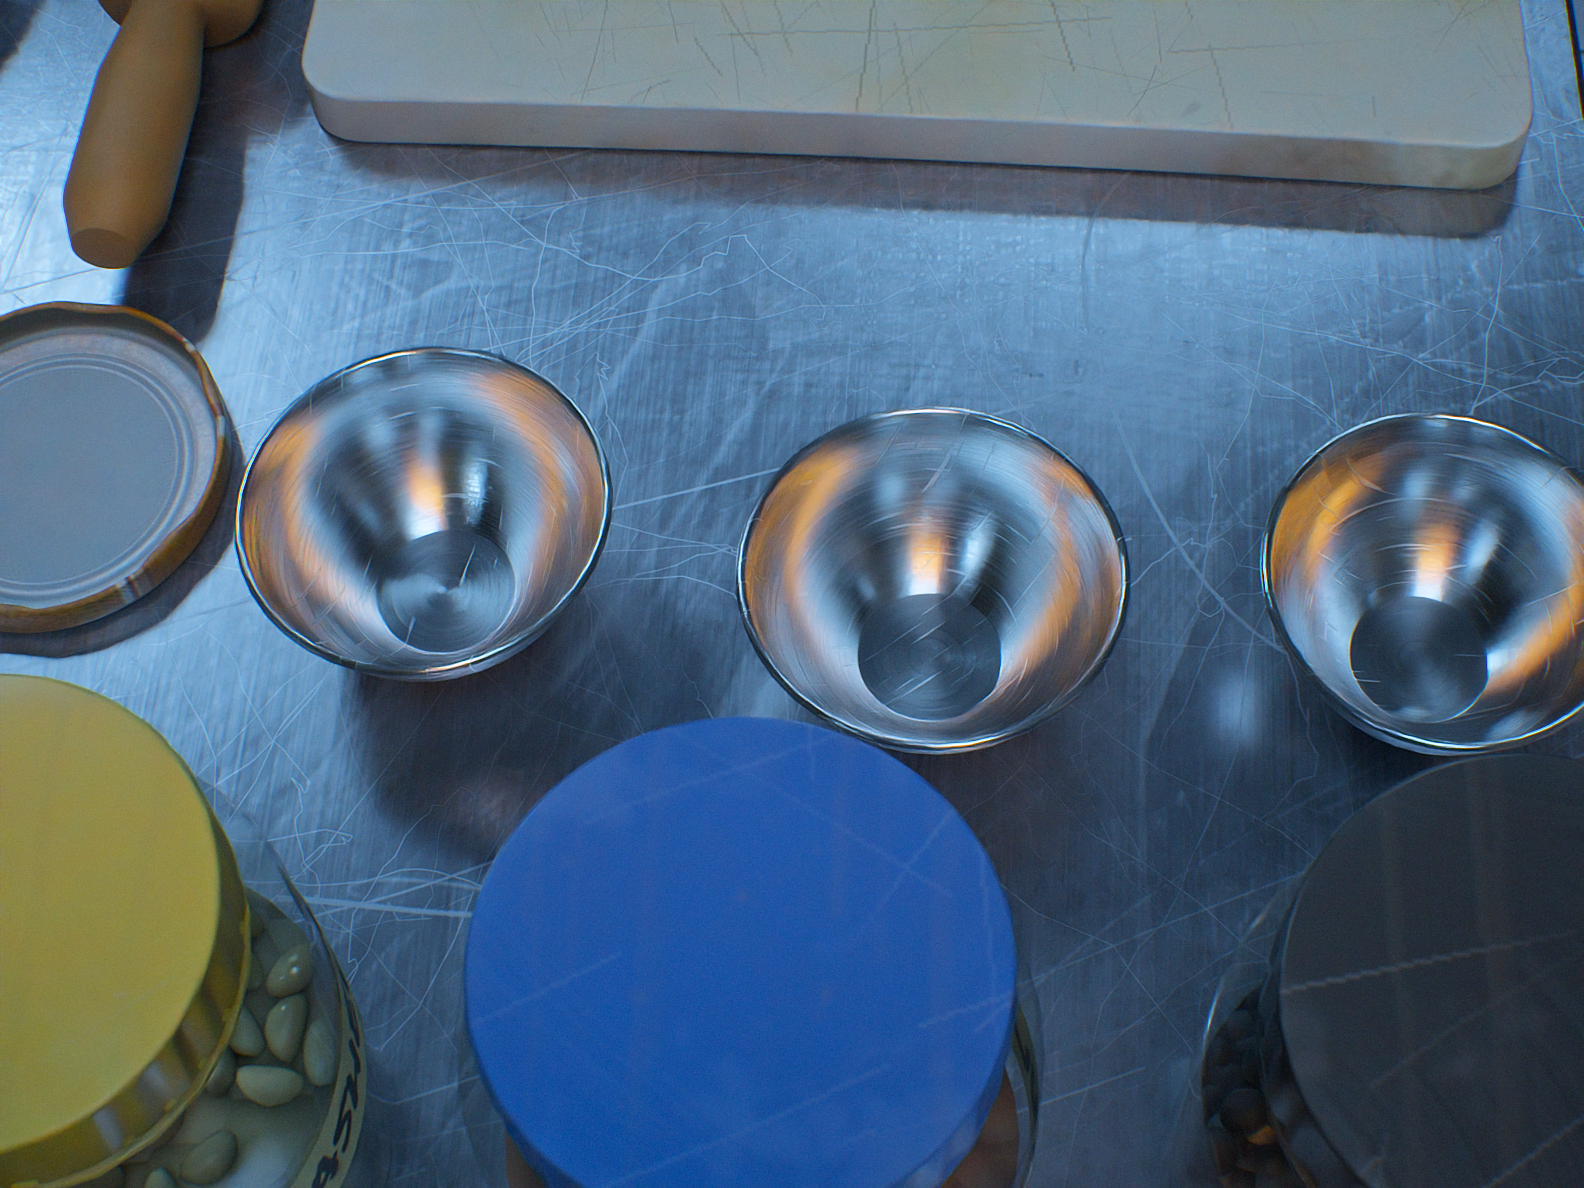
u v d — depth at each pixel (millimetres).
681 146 615
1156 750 535
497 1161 495
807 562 538
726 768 391
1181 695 541
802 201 609
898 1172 358
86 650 554
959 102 600
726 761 391
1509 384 578
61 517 570
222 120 627
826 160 615
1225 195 607
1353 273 595
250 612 557
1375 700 536
